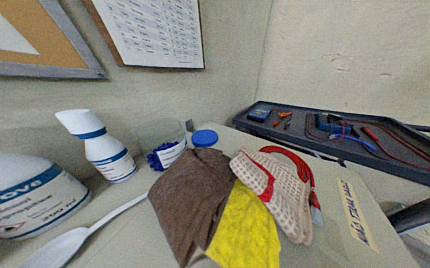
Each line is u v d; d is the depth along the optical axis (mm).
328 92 693
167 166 232
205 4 330
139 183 221
